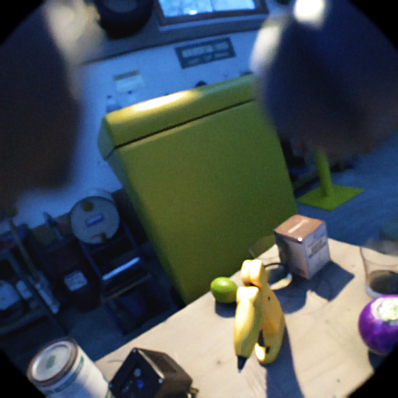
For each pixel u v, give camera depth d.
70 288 1.807
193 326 0.464
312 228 0.458
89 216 1.554
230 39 2.566
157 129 0.849
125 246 2.360
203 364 0.370
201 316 0.483
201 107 0.929
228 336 0.410
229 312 0.466
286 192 1.206
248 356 0.261
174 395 0.286
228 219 1.038
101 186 2.196
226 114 0.989
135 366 0.293
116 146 0.799
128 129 0.800
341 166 2.758
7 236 1.847
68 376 0.298
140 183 0.835
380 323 0.251
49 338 1.667
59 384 0.285
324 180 2.222
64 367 0.304
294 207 1.246
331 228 1.780
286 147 3.120
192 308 0.517
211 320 0.463
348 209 1.934
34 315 1.536
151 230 0.964
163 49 2.266
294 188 2.472
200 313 0.493
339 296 0.396
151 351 0.330
